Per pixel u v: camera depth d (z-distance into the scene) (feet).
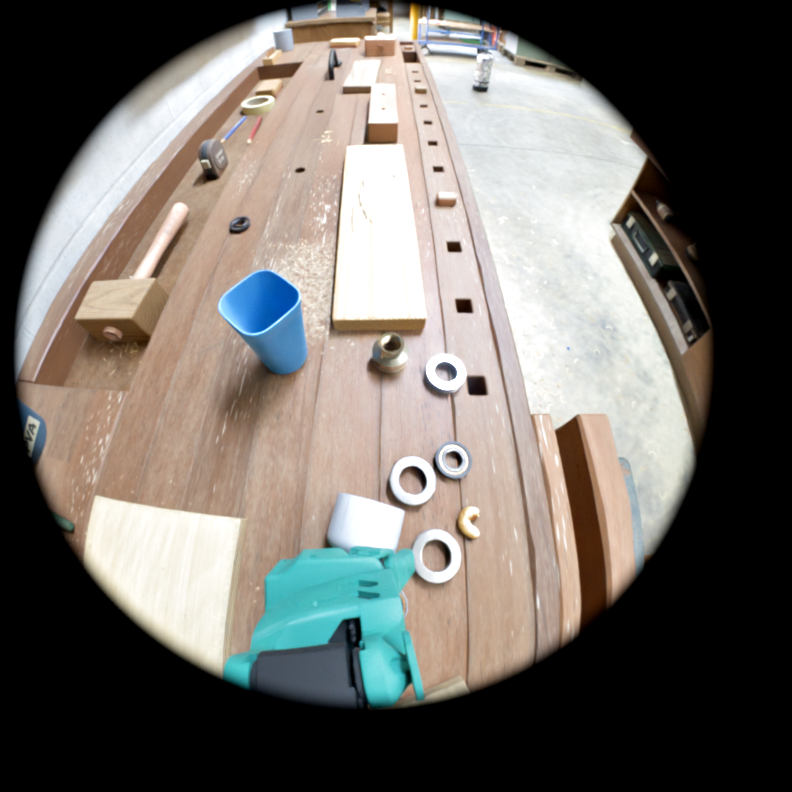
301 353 1.055
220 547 0.787
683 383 3.959
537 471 0.918
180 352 1.184
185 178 2.220
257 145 2.061
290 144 2.038
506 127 8.337
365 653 0.271
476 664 0.665
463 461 0.921
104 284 1.372
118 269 1.677
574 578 0.757
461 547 0.823
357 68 2.799
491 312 1.234
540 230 5.835
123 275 1.688
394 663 0.272
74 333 1.391
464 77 10.946
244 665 0.263
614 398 4.009
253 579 0.794
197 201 2.033
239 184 1.793
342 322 1.163
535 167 7.112
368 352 1.157
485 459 0.945
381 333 1.203
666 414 3.834
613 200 6.449
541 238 5.711
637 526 0.837
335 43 3.562
